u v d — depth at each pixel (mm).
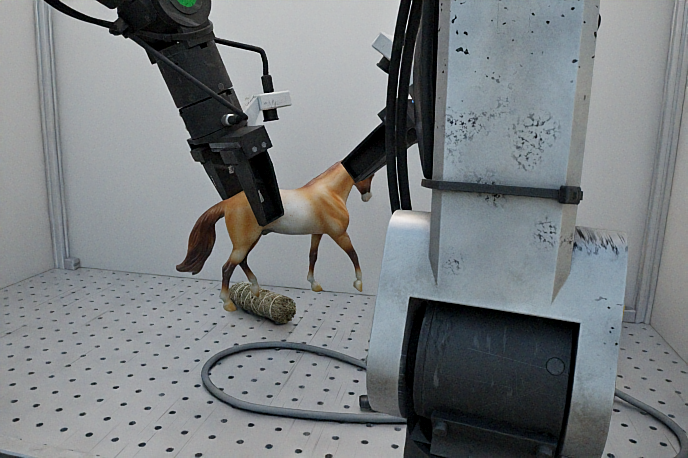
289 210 529
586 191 698
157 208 836
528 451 191
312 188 551
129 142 822
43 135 830
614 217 697
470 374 193
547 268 182
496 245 187
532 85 169
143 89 799
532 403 185
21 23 770
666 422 458
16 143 780
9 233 779
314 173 771
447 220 192
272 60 749
